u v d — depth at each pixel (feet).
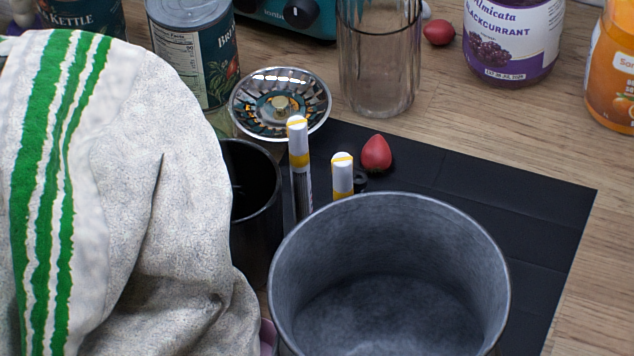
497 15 3.641
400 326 3.307
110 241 3.043
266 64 3.928
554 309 3.384
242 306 3.254
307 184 3.327
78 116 3.232
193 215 3.097
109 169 3.094
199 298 3.129
